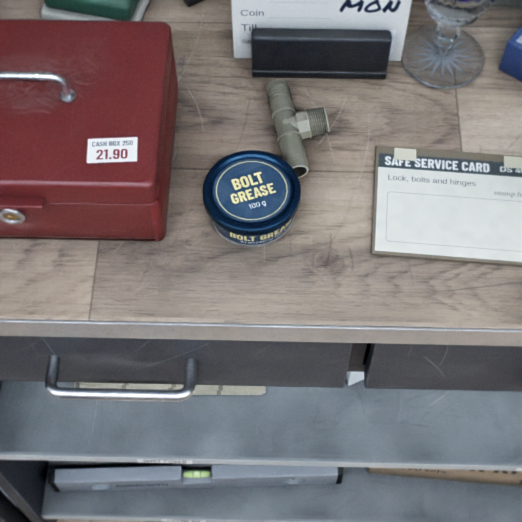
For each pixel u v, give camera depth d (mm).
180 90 906
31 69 804
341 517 1456
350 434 1201
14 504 1478
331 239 823
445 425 1207
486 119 887
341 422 1209
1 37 822
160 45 817
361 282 801
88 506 1466
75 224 800
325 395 1228
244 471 1440
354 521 1453
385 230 822
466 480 1471
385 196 840
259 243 812
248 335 796
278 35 867
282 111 865
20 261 813
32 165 754
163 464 1499
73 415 1215
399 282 801
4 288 800
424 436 1200
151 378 930
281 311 788
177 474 1438
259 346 856
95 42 819
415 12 956
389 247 814
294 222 831
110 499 1472
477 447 1192
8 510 1417
